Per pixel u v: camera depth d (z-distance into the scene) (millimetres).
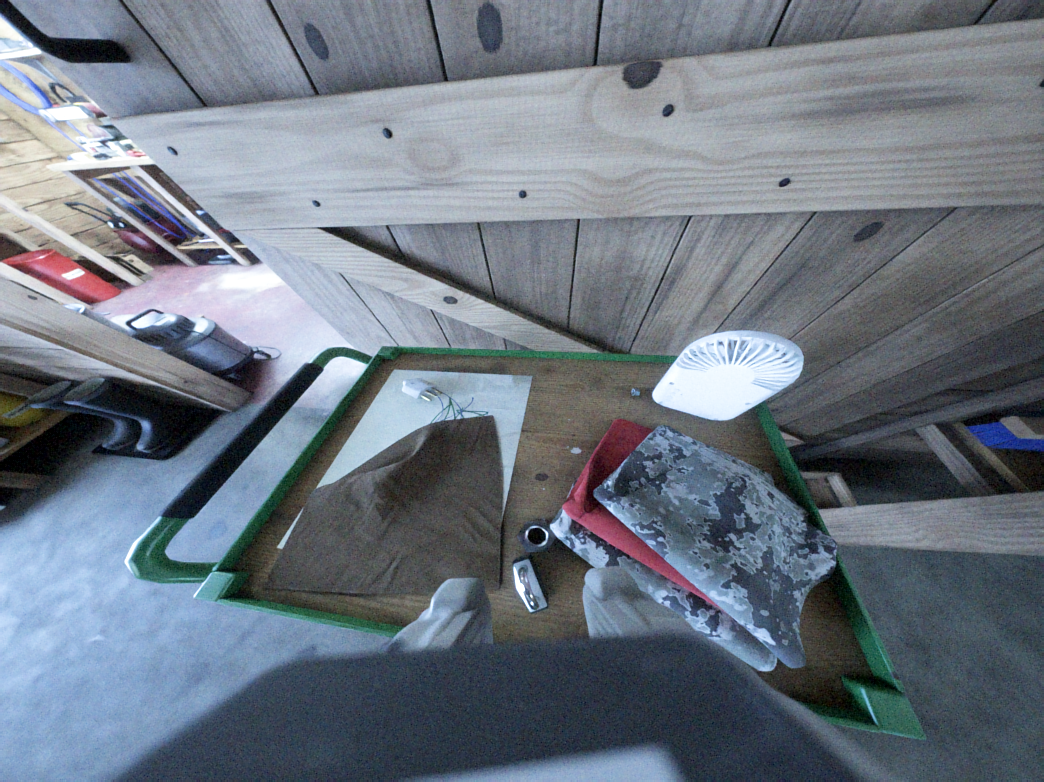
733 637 190
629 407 341
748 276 366
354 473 307
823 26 189
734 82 205
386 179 292
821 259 334
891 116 212
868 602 761
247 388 1499
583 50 211
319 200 321
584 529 234
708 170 254
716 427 314
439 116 241
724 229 316
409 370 412
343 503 282
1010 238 292
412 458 291
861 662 190
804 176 250
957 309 375
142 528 1040
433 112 239
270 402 348
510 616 219
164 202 2619
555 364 399
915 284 349
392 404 371
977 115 206
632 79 209
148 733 698
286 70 239
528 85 218
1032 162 225
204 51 234
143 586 914
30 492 1176
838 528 500
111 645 819
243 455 314
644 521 214
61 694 757
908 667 679
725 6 187
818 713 169
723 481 241
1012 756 587
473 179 283
